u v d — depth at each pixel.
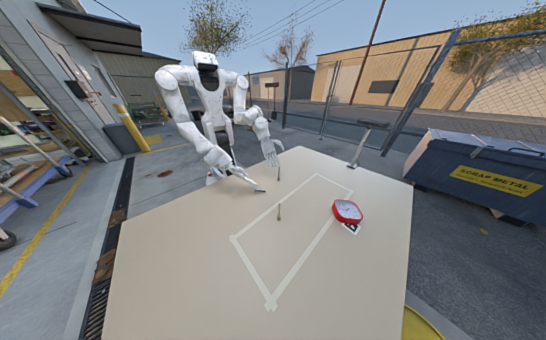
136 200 1.525
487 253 1.018
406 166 1.926
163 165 2.252
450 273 0.907
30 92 2.503
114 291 0.340
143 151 2.697
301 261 0.404
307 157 1.049
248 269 0.385
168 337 0.276
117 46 4.105
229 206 0.599
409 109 2.068
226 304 0.321
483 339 0.655
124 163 2.311
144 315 0.304
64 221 1.270
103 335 0.277
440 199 1.550
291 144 3.172
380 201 0.627
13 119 1.634
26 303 0.768
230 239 0.464
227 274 0.375
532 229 1.196
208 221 0.529
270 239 0.465
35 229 1.192
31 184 1.343
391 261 0.403
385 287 0.349
